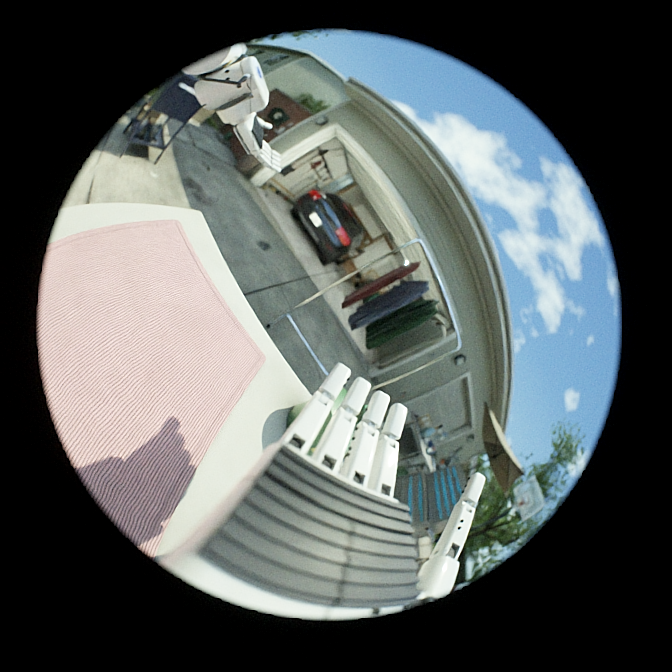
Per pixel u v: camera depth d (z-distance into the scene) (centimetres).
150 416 9.2
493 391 326.6
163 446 8.8
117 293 9.3
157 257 15.4
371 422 11.4
